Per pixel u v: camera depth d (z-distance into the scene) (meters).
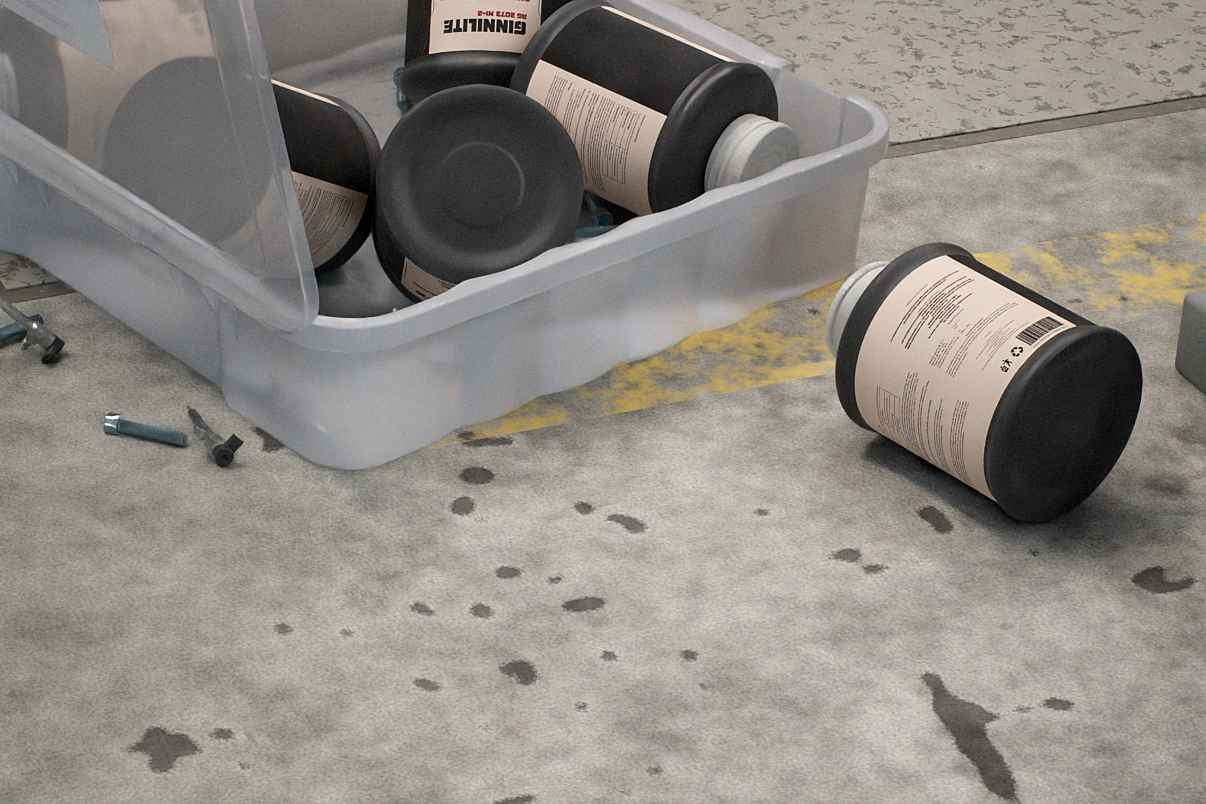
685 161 1.628
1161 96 1.855
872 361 1.484
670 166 1.625
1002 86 1.856
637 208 1.659
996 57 1.888
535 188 1.522
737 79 1.638
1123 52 1.902
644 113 1.633
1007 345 1.446
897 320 1.478
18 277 1.628
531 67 1.666
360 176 1.597
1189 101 1.854
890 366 1.477
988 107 1.833
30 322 1.560
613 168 1.648
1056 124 1.822
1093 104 1.842
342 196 1.586
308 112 1.572
